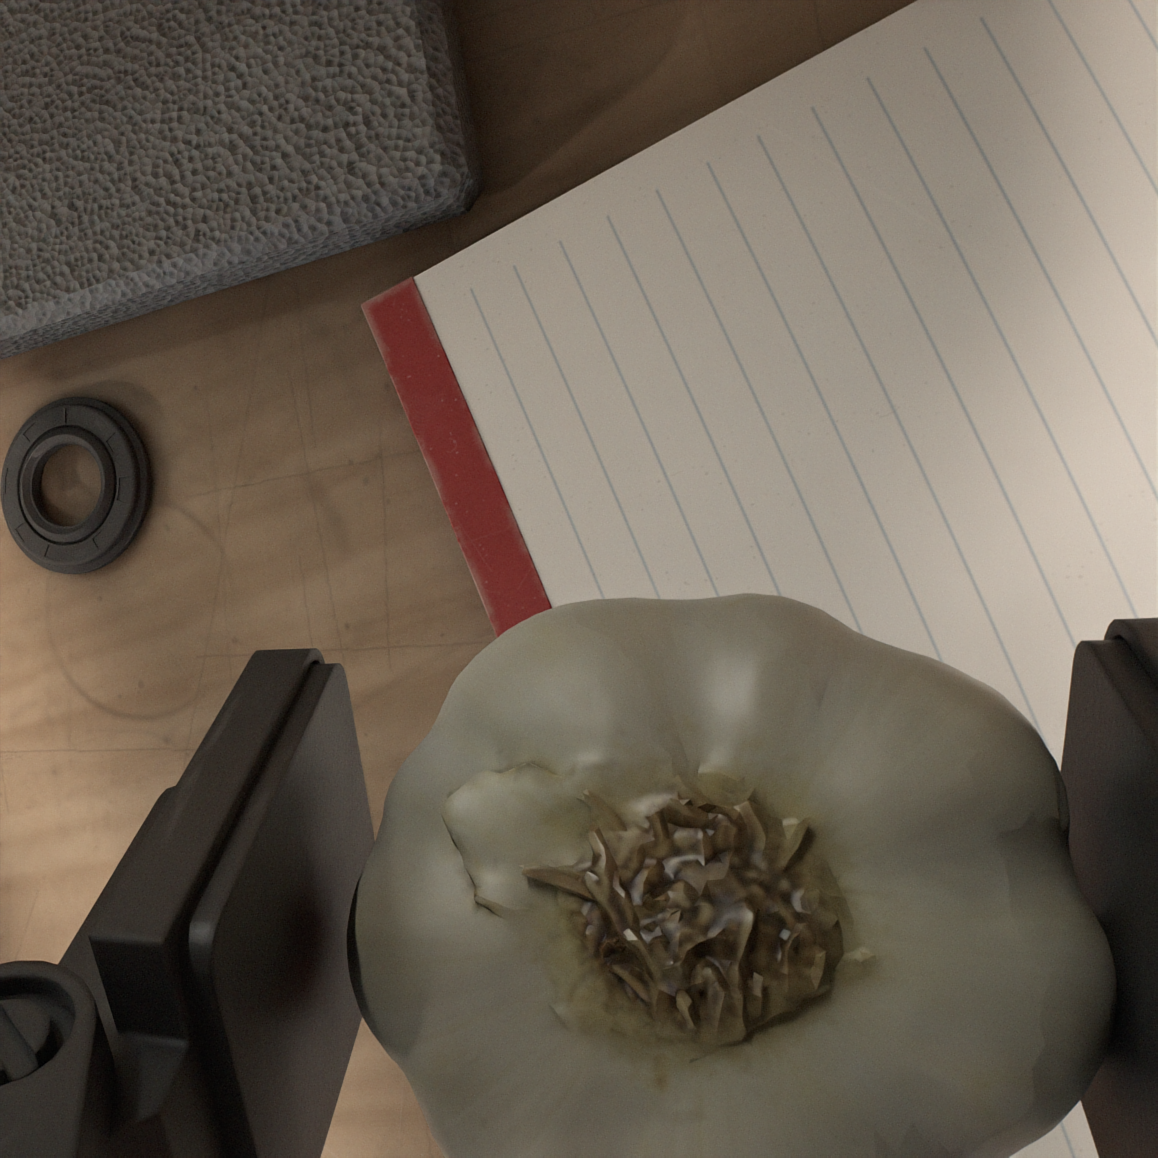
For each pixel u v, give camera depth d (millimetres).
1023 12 175
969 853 67
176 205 254
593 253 215
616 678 78
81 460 296
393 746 252
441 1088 80
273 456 266
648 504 211
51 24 271
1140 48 166
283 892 82
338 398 257
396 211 230
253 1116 75
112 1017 75
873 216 189
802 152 194
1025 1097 64
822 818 70
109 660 293
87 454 295
